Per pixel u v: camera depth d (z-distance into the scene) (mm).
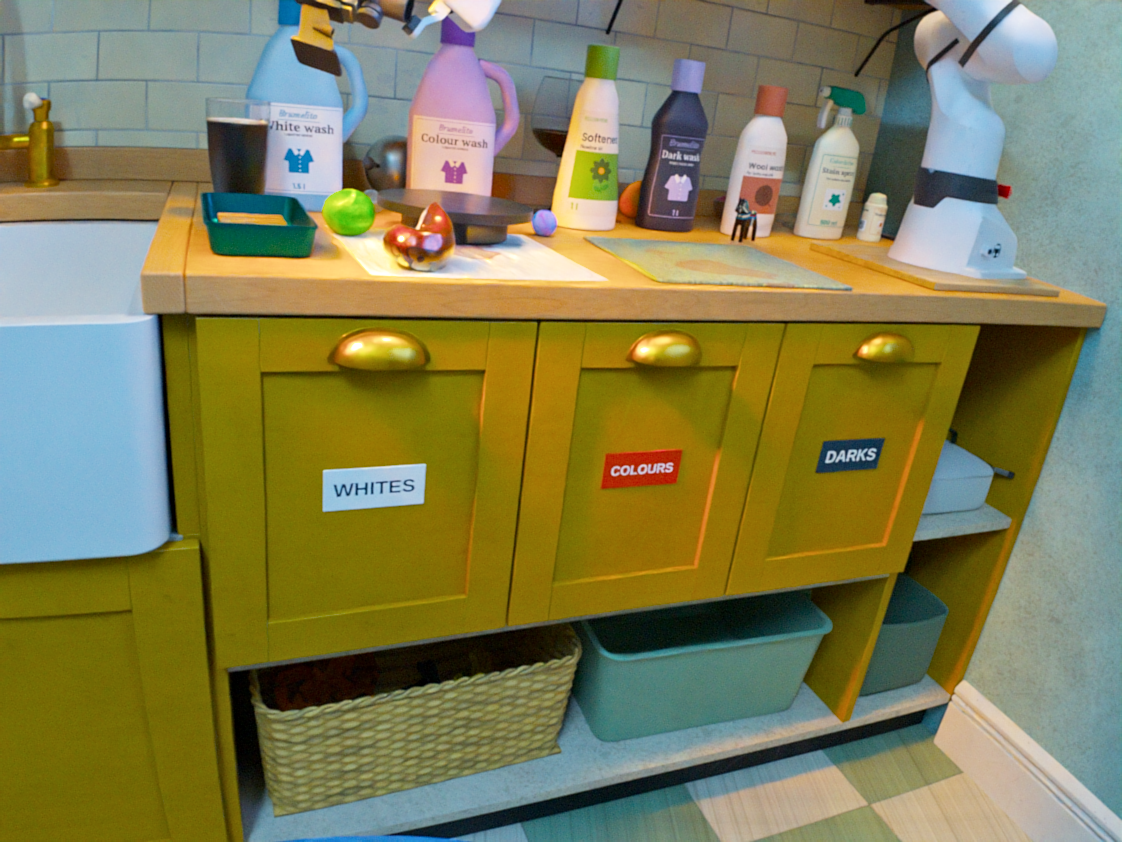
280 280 760
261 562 873
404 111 1318
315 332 796
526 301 858
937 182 1168
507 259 956
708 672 1311
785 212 1652
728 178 1583
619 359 936
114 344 710
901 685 1517
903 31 1580
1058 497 1326
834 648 1438
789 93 1558
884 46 1591
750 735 1373
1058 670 1325
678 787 1402
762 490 1104
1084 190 1241
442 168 1153
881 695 1509
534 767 1254
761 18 1476
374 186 1249
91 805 923
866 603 1360
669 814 1346
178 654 880
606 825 1311
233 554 857
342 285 782
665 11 1408
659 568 1103
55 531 757
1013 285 1156
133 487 770
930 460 1204
